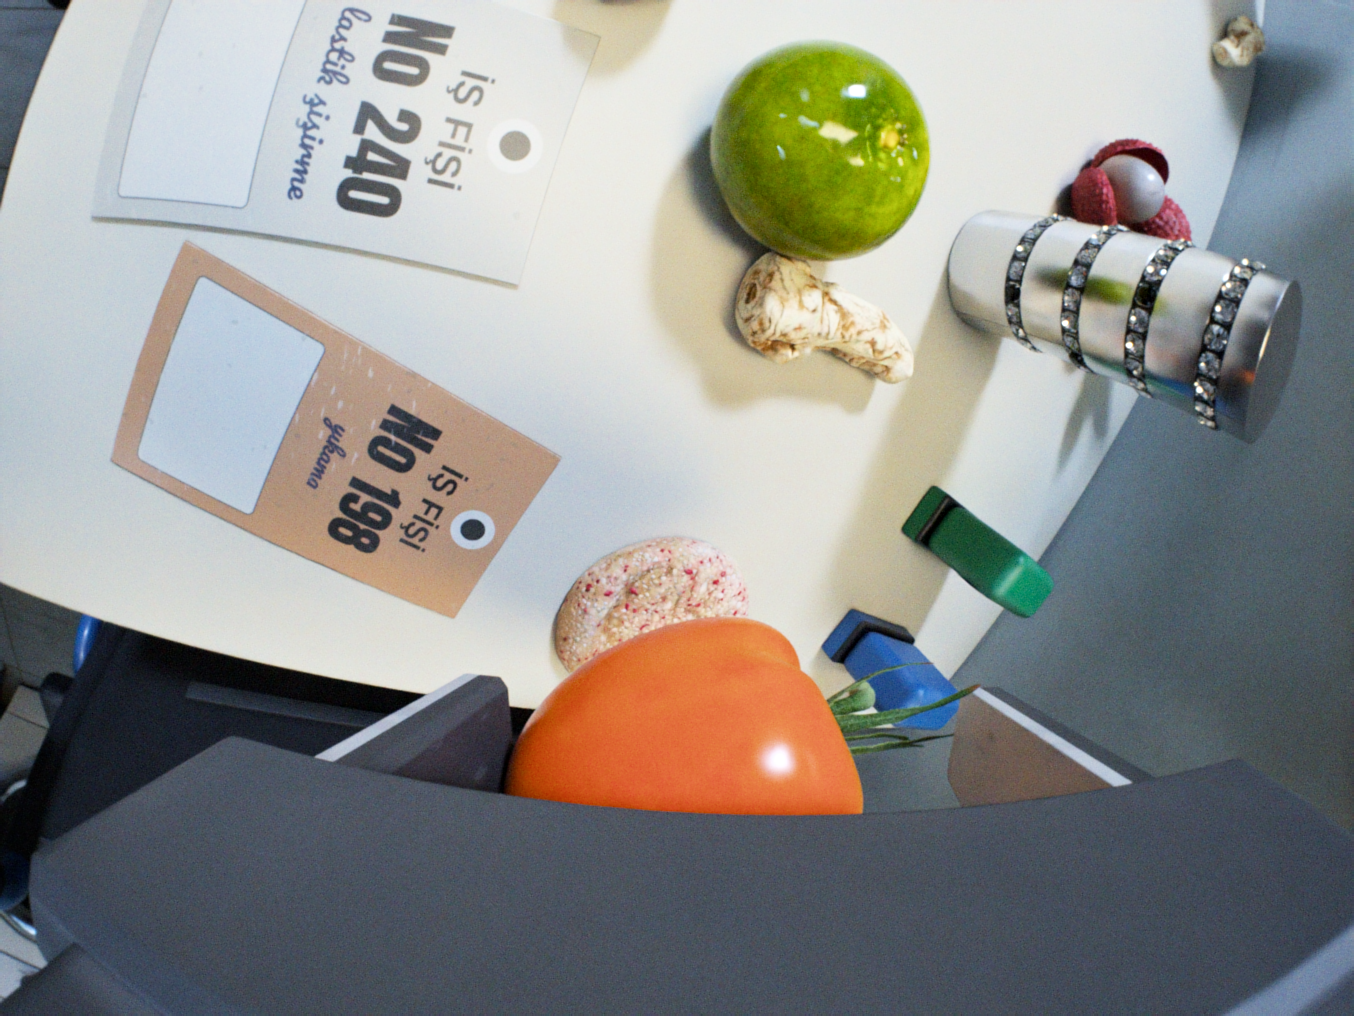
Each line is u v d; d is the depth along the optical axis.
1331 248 0.148
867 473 0.212
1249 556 0.194
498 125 0.111
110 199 0.079
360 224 0.111
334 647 0.169
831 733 0.075
